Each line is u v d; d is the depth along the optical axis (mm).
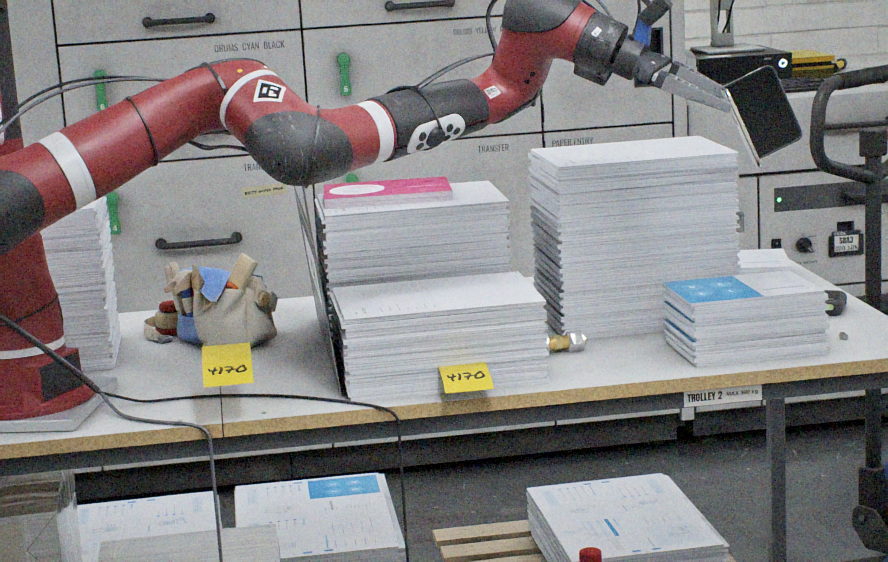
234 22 4310
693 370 2477
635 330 2698
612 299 2681
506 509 4401
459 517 4364
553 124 4490
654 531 3504
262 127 2248
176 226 4400
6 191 2163
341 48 4364
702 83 2430
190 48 4308
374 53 4380
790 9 6630
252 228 4431
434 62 4408
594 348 2627
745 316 2487
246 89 2283
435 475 4694
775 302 2490
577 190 2632
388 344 2409
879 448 3395
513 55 2434
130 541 2996
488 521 4324
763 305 2488
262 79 2293
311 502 3579
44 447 2326
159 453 2367
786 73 4858
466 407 2404
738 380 2457
